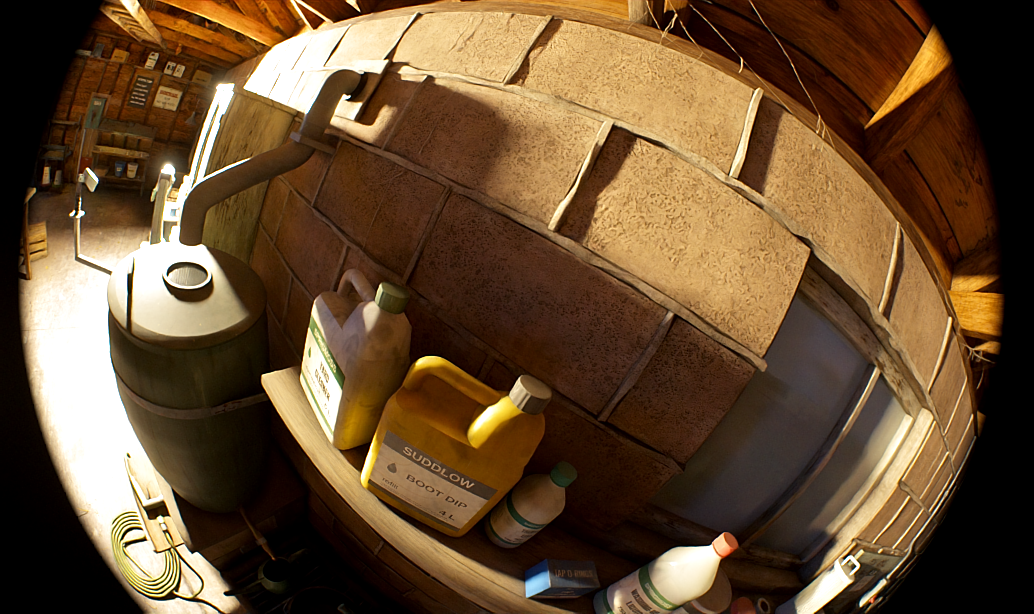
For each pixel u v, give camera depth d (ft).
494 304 1.419
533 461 1.358
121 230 3.167
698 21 1.220
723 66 0.959
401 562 1.858
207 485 0.977
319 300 1.229
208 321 1.132
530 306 1.355
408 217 1.614
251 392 1.482
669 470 1.103
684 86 1.055
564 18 1.263
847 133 0.838
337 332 1.104
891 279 0.564
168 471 0.687
